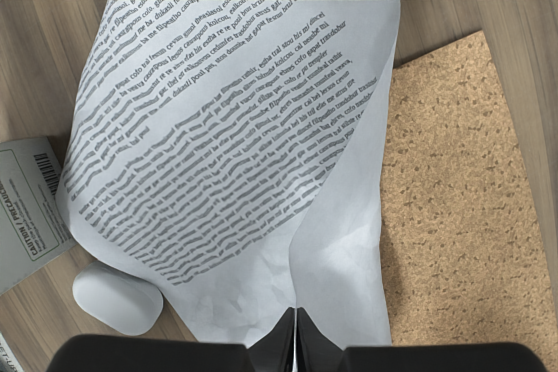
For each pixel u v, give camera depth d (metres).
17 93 0.204
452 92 0.195
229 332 0.223
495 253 0.221
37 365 0.264
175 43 0.164
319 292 0.158
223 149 0.182
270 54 0.170
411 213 0.215
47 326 0.252
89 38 0.195
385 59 0.139
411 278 0.227
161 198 0.187
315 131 0.180
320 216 0.141
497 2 0.184
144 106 0.170
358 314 0.171
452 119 0.199
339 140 0.179
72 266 0.236
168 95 0.171
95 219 0.189
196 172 0.185
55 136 0.212
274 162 0.185
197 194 0.188
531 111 0.200
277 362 0.075
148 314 0.214
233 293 0.208
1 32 0.194
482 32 0.185
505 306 0.232
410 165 0.207
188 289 0.220
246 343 0.221
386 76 0.126
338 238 0.154
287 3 0.159
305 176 0.186
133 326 0.214
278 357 0.078
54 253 0.186
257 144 0.183
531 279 0.226
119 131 0.172
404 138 0.203
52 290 0.242
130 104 0.169
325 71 0.167
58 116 0.208
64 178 0.189
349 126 0.173
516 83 0.196
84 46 0.197
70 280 0.239
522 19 0.186
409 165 0.207
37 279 0.240
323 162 0.185
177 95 0.172
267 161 0.185
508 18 0.186
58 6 0.190
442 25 0.189
